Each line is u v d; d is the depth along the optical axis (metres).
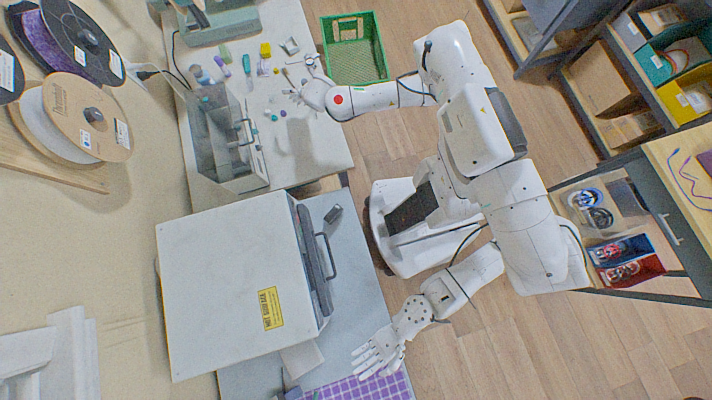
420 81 0.771
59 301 0.495
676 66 1.439
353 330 0.850
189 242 0.684
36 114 0.499
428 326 1.592
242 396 0.804
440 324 1.594
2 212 0.453
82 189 0.606
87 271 0.561
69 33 0.586
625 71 1.589
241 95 1.106
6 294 0.426
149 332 0.663
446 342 1.571
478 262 0.657
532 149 1.879
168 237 0.687
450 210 0.691
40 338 0.439
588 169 1.844
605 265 1.352
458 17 2.164
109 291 0.595
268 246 0.683
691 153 0.943
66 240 0.539
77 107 0.549
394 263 1.313
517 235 0.395
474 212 0.711
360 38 2.090
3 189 0.464
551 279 0.392
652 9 1.466
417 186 0.890
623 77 1.579
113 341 0.569
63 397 0.438
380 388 0.810
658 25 1.422
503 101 0.395
